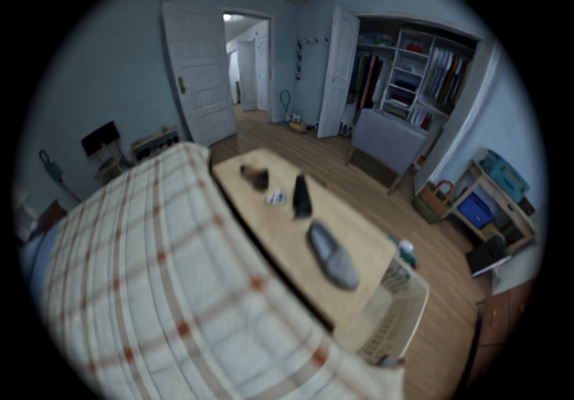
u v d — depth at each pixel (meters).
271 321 0.186
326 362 0.135
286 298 0.247
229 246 0.289
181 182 0.433
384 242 0.428
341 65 1.319
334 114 1.914
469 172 0.722
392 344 0.313
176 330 0.158
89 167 0.842
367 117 1.079
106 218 0.312
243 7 0.864
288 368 0.126
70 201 0.587
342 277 0.320
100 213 0.323
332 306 0.300
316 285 0.344
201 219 0.328
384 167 1.641
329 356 0.145
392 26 0.811
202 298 0.208
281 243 0.438
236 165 0.741
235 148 1.836
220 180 0.652
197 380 0.098
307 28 1.331
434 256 0.736
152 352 0.110
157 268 0.239
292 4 1.051
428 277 0.632
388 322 0.457
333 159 1.679
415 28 0.594
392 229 0.962
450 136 0.742
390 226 0.984
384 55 1.128
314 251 0.418
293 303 0.249
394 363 0.177
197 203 0.366
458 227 0.897
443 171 1.043
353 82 1.653
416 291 0.457
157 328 0.149
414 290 0.471
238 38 2.493
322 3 0.867
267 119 2.857
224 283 0.228
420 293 0.427
